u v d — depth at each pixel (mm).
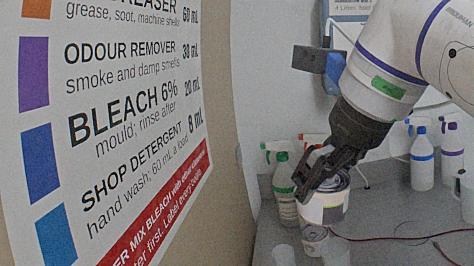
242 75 697
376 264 401
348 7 713
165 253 168
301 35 783
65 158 93
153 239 159
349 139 249
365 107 239
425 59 200
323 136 652
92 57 145
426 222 550
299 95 751
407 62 229
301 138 640
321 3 708
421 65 207
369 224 553
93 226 95
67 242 70
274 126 706
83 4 137
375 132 252
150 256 142
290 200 534
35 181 66
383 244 470
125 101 187
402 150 841
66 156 94
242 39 714
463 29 177
